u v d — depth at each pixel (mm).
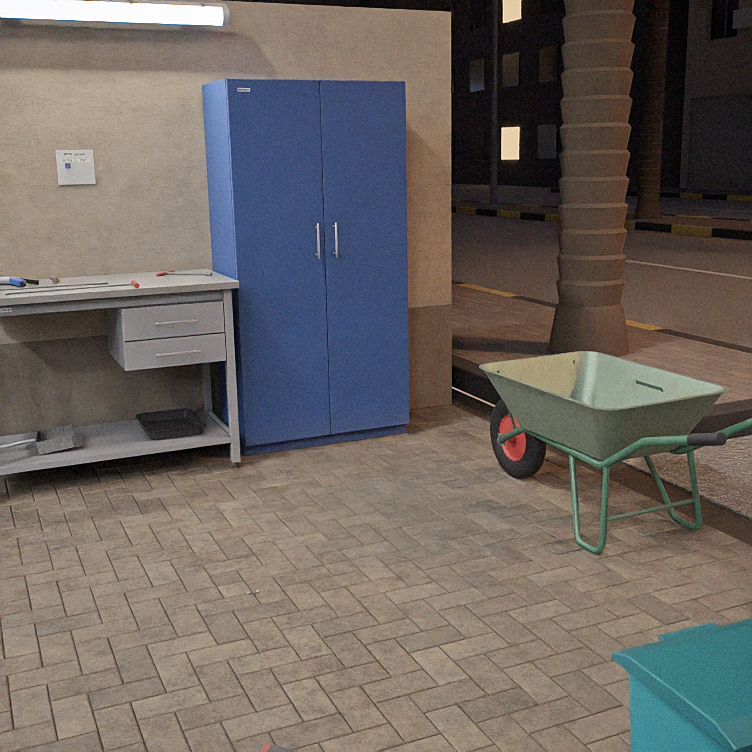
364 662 2786
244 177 4406
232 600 3192
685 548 3540
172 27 4583
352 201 4649
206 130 4694
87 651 2877
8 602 3209
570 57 5849
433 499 4094
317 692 2634
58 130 4466
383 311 4837
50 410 4707
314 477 4405
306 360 4717
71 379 4719
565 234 6083
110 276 4606
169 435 4489
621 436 3400
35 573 3437
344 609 3113
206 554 3567
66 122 4473
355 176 4629
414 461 4606
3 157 4392
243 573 3398
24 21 4316
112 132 4566
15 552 3618
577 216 5996
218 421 4777
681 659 1771
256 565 3465
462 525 3803
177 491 4251
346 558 3508
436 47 5162
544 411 3673
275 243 4531
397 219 4766
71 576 3401
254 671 2752
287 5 4788
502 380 3847
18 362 4600
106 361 4772
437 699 2588
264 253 4518
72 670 2772
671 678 1708
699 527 3675
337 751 2371
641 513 3533
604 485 3446
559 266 6225
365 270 4750
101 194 4602
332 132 4537
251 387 4626
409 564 3447
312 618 3057
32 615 3114
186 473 4493
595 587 3238
